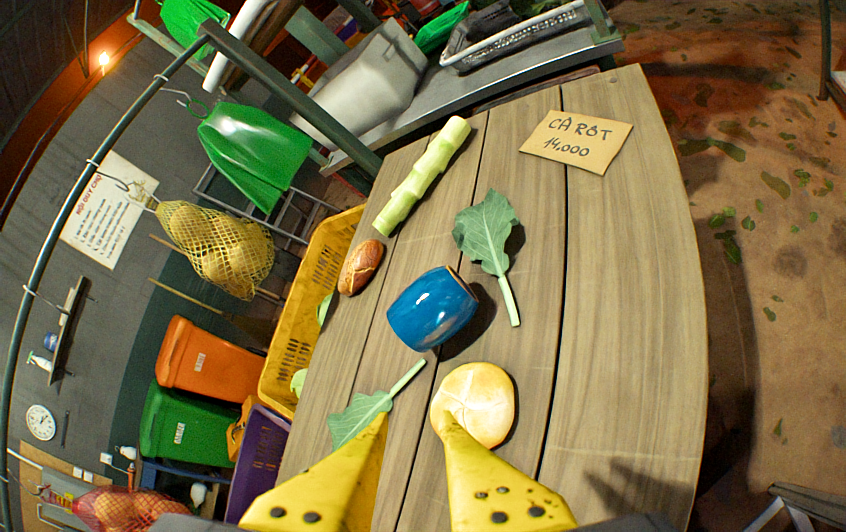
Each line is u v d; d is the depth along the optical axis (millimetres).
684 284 243
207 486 1813
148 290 1940
